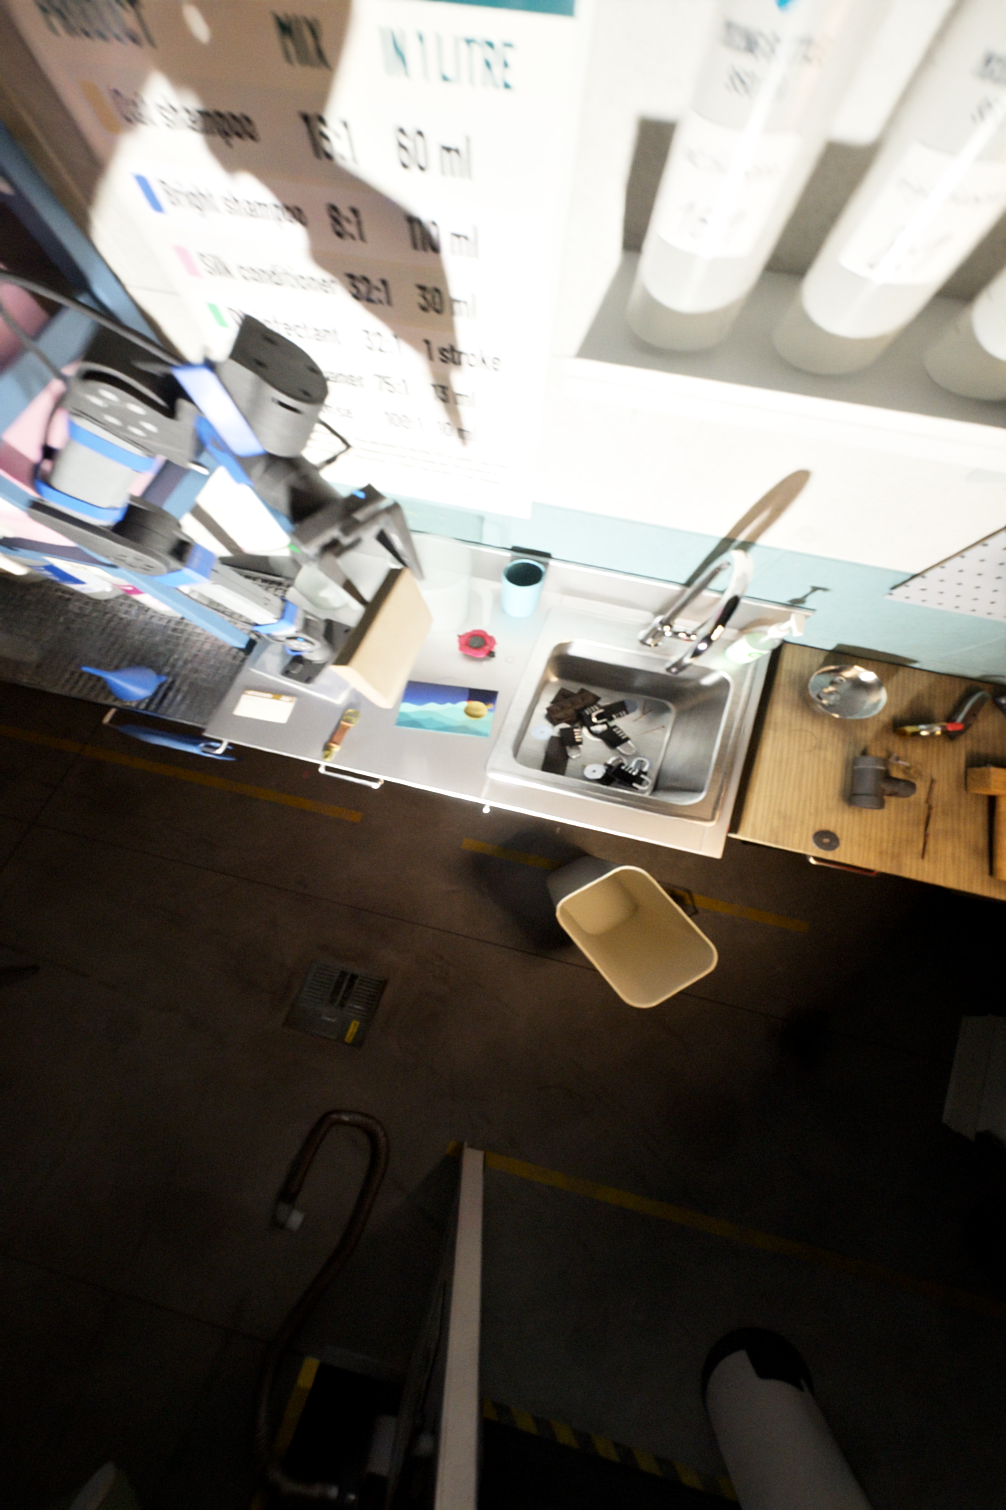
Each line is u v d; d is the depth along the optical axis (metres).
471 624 0.878
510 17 0.259
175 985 1.478
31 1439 1.178
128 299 0.484
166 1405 1.195
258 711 0.826
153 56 0.307
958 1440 1.170
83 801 1.650
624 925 1.472
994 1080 1.317
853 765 0.804
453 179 0.333
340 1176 1.332
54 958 1.502
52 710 1.751
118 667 1.016
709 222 0.250
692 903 1.542
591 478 0.594
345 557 0.922
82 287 0.457
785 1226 1.295
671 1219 1.300
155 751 1.703
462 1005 1.458
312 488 0.352
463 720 0.817
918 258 0.245
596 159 0.310
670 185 0.249
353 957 1.499
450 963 1.493
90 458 0.346
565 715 1.037
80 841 1.610
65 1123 1.372
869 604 0.716
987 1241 1.240
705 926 1.521
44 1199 1.320
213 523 0.890
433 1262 1.276
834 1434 1.174
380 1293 1.257
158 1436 1.178
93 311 0.235
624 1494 1.146
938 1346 1.221
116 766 1.687
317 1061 1.415
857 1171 1.330
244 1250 1.285
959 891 1.283
